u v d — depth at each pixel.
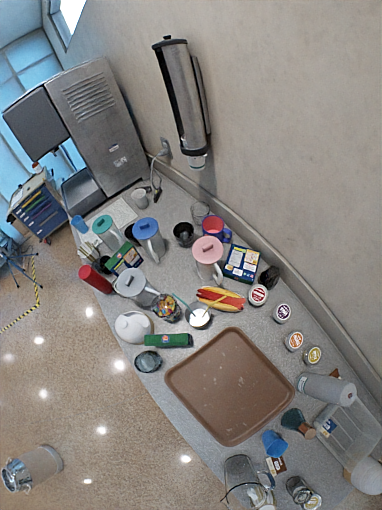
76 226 0.898
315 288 0.401
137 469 0.576
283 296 0.526
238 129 0.388
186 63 0.279
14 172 1.911
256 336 0.485
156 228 0.642
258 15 0.093
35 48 0.890
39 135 0.594
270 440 0.191
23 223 1.943
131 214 0.954
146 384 0.486
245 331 0.510
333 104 0.123
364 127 0.096
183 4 0.149
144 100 0.669
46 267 2.183
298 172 0.298
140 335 0.525
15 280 2.034
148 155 1.082
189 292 0.655
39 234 2.197
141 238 0.636
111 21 0.314
